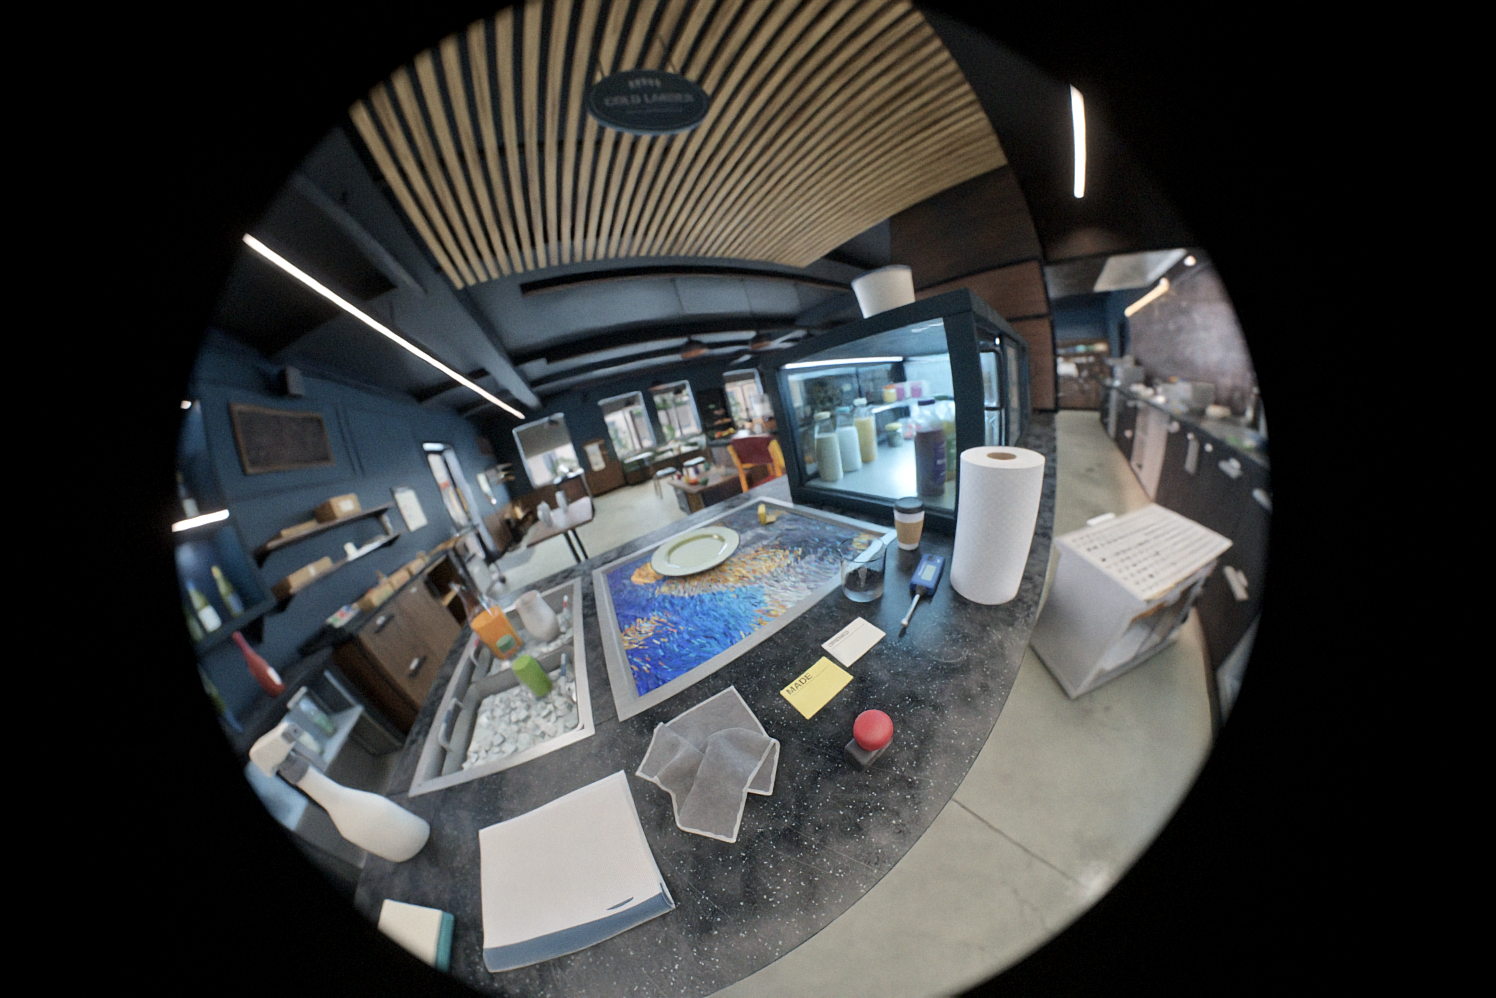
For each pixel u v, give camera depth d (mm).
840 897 89
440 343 1893
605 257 1879
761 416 3296
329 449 1028
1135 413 1117
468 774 213
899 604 393
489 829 144
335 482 1076
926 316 380
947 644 291
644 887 113
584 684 387
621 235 1341
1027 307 1017
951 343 366
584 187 809
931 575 397
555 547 4018
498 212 909
